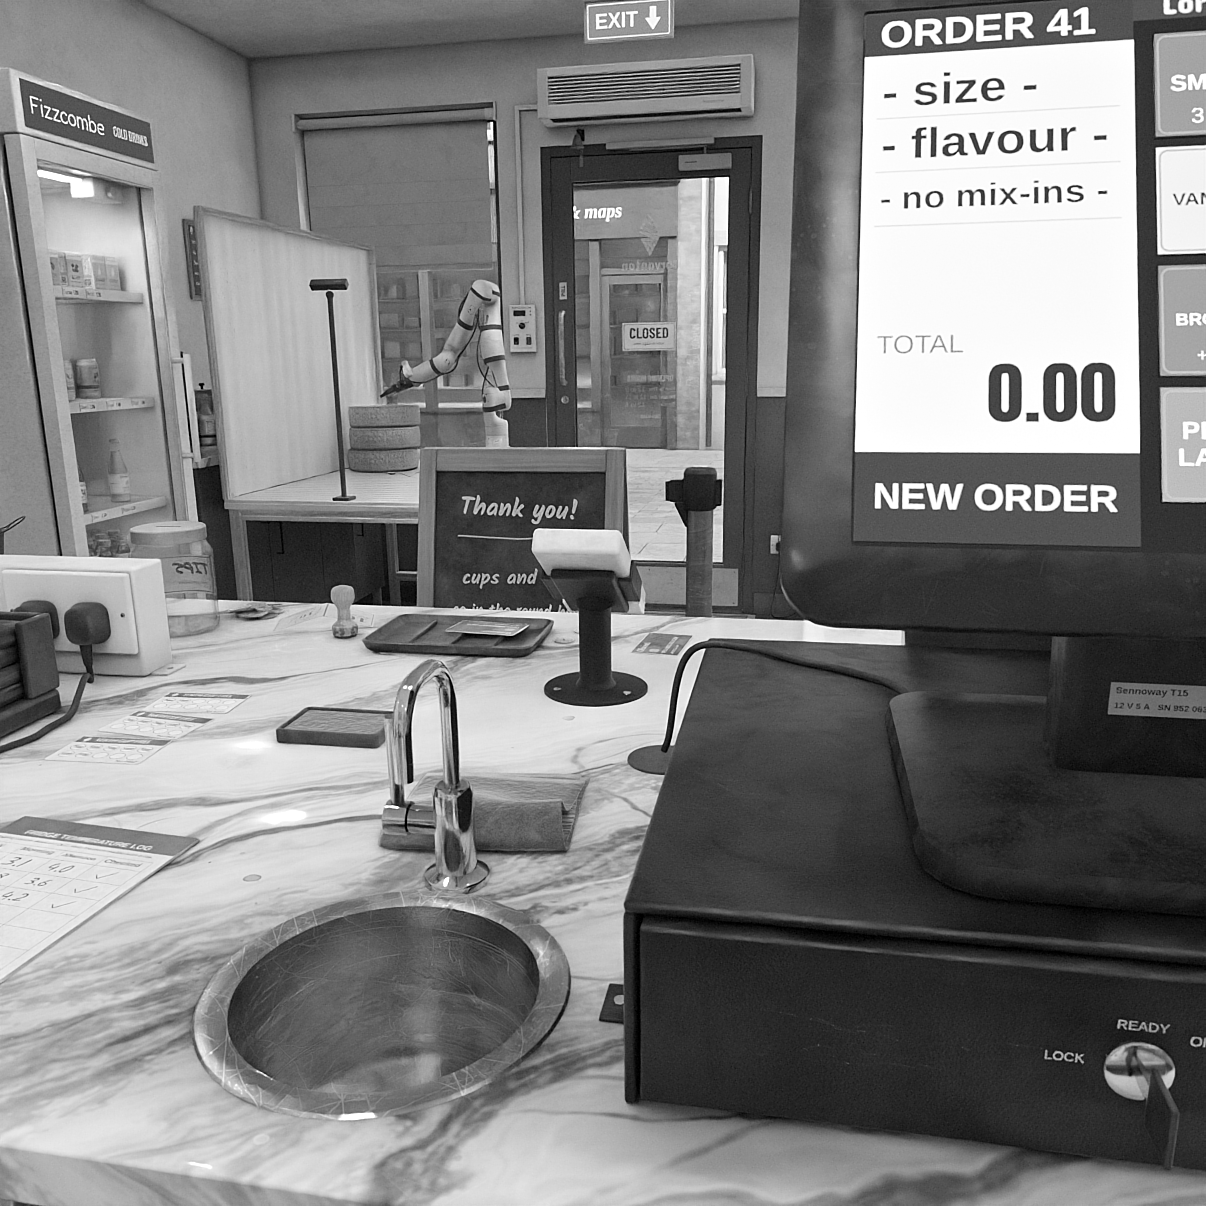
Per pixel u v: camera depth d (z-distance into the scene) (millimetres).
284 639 1211
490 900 623
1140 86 407
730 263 4599
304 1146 433
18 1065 485
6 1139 439
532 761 838
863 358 409
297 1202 412
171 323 3233
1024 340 398
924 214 413
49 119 2688
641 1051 442
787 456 409
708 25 4383
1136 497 382
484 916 608
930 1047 414
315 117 4885
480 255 4848
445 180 4793
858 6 432
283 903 626
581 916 607
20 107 2590
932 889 436
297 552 4258
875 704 665
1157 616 375
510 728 913
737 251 4581
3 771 833
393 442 4259
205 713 962
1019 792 474
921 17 426
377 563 5080
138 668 1071
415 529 5183
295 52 4700
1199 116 399
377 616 1312
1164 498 380
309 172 4906
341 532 4665
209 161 4512
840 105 427
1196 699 478
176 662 1125
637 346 4757
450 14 4205
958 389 400
